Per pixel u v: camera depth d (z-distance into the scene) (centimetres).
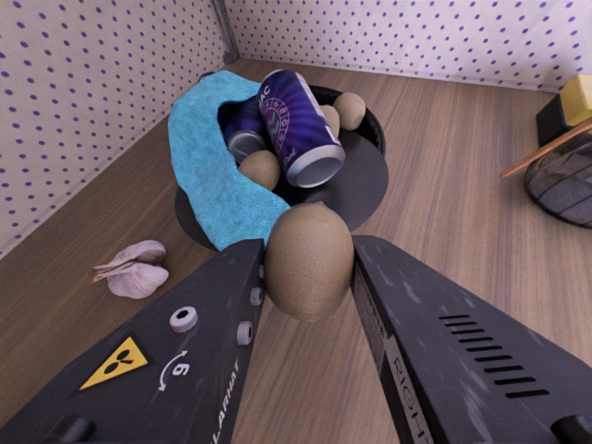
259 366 17.3
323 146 16.4
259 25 40.1
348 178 21.8
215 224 18.4
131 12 29.3
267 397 16.2
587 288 17.6
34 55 23.1
